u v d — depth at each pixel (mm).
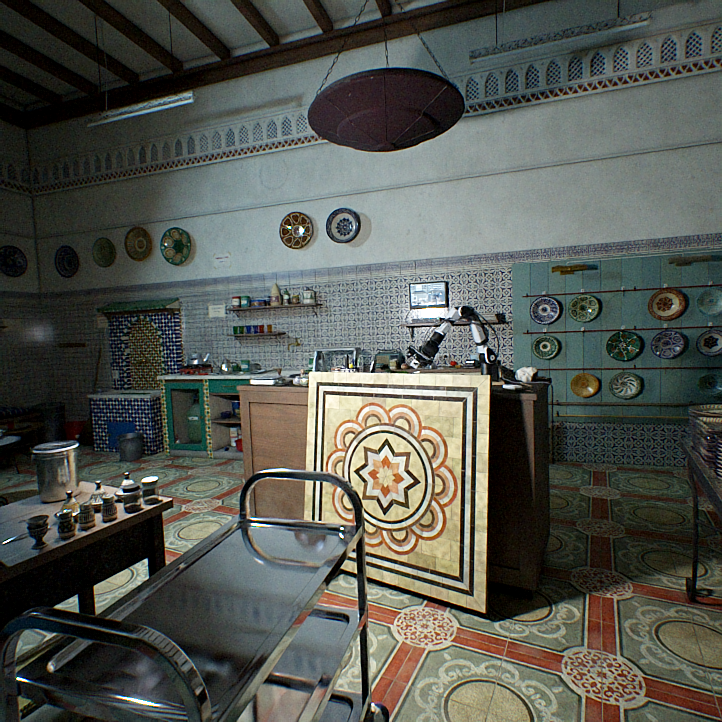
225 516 3205
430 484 2093
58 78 5303
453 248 4335
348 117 2460
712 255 3678
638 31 3745
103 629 665
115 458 4910
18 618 717
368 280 4610
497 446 2096
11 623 722
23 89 5293
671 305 3772
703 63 3609
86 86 5341
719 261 3667
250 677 751
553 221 4048
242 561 1165
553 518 2950
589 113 3898
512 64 4030
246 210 4991
